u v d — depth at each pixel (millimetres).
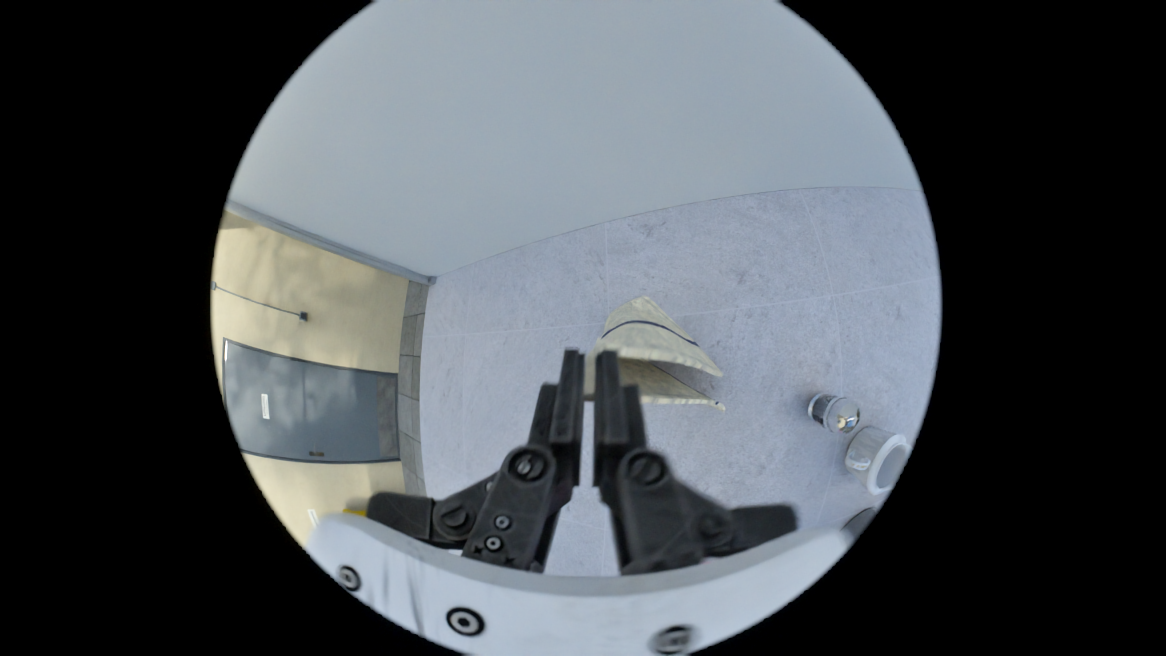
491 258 540
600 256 404
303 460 1011
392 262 539
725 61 122
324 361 1520
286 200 216
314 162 180
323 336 1548
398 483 1861
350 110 138
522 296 467
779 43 76
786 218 266
